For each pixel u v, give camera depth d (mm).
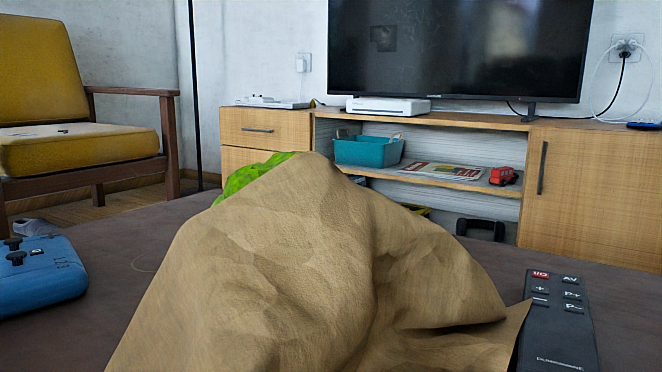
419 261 328
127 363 277
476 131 1825
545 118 1604
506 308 369
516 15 1483
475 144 1837
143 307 283
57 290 382
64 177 1507
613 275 466
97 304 392
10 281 367
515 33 1494
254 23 2348
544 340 308
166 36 2629
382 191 2111
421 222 313
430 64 1667
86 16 2232
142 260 487
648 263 1239
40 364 310
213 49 2539
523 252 524
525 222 1394
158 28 2578
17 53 1792
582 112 1630
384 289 321
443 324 335
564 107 1657
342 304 249
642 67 1511
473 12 1552
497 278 455
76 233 566
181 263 266
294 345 218
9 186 1373
